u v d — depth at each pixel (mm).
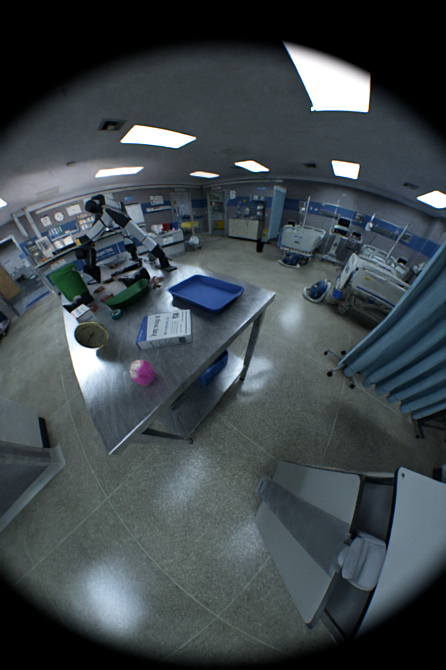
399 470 161
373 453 763
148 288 611
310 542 176
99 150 962
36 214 1711
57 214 2130
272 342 1549
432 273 310
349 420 968
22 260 3052
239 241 5126
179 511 660
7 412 572
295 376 1273
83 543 416
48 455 681
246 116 753
